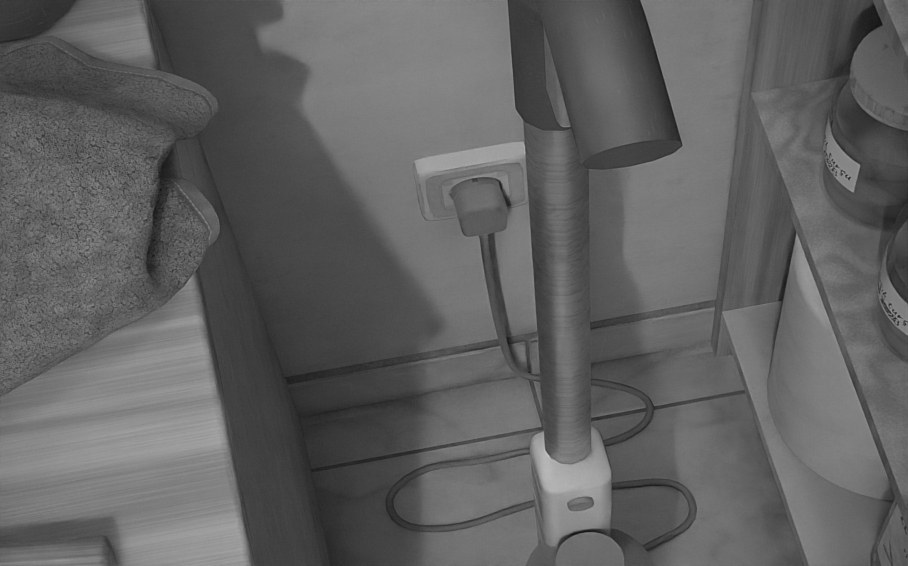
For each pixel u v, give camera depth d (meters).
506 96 1.474
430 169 1.527
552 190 0.937
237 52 1.360
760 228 1.687
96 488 0.936
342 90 1.426
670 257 1.767
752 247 1.717
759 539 1.827
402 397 1.913
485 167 1.534
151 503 0.931
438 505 1.859
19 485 0.939
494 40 1.404
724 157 1.619
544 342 1.103
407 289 1.729
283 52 1.370
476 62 1.425
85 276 0.942
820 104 1.471
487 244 1.608
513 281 1.753
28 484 0.939
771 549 1.822
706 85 1.512
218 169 1.493
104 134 0.964
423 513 1.856
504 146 1.534
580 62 0.692
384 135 1.492
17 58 1.034
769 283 1.790
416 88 1.442
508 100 1.480
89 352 0.972
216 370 0.972
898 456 1.330
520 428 1.894
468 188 1.544
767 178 1.608
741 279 1.771
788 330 1.603
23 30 1.059
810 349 1.561
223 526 0.924
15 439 0.951
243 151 1.476
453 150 1.531
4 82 0.993
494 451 1.883
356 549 1.841
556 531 1.330
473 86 1.453
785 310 1.605
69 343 0.938
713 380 1.909
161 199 0.993
